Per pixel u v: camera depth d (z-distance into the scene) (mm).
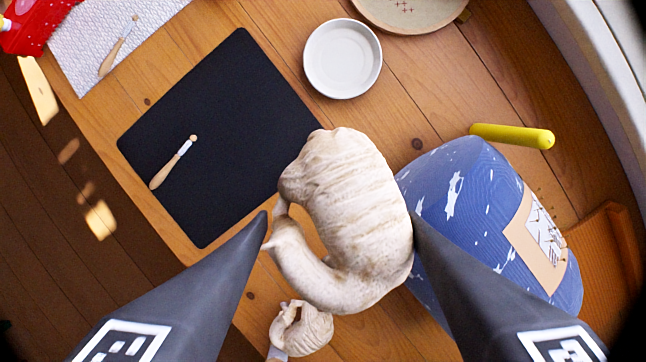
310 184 134
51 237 1317
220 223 447
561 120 393
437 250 109
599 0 277
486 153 277
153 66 426
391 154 417
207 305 81
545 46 382
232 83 419
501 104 397
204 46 417
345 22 383
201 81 422
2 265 1375
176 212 450
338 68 401
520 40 384
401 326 450
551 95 390
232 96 421
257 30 409
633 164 369
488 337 68
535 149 401
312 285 132
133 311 74
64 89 441
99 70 416
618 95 293
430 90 402
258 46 410
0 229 1344
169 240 459
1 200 1320
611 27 280
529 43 384
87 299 1346
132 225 1271
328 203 128
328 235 131
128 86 432
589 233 398
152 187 434
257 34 410
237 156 432
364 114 413
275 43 409
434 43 394
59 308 1371
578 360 52
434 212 260
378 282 129
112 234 1287
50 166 1268
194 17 413
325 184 128
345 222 125
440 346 450
